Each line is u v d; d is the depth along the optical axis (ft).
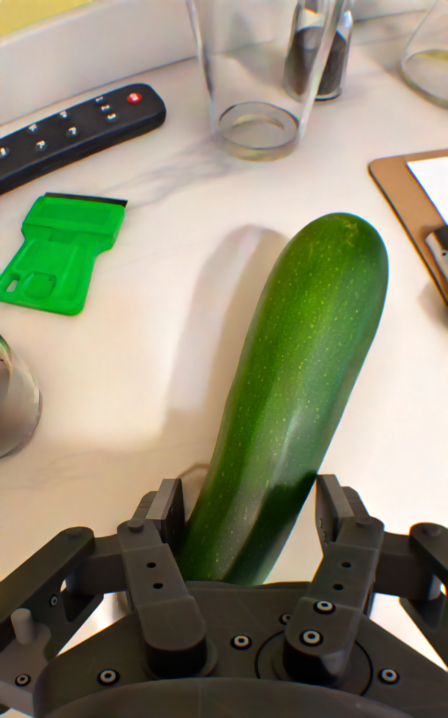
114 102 0.836
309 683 0.226
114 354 0.721
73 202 0.799
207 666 0.255
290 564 0.580
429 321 0.632
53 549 0.423
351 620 0.239
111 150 0.865
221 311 0.707
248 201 0.761
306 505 0.598
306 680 0.226
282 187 0.757
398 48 0.826
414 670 0.220
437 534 0.341
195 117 0.853
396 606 0.532
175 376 0.690
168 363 0.699
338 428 0.618
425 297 0.645
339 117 0.786
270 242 0.727
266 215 0.745
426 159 0.708
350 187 0.731
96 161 0.862
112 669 0.266
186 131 0.844
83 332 0.744
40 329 0.763
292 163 0.770
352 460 0.601
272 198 0.753
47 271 0.766
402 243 0.679
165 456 0.658
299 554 0.581
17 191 0.880
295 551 0.583
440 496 0.559
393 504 0.572
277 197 0.752
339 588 0.287
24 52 0.807
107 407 0.698
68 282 0.755
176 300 0.728
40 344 0.754
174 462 0.653
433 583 0.342
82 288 0.741
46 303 0.746
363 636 0.257
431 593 0.345
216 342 0.693
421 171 0.697
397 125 0.756
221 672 0.252
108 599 0.614
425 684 0.208
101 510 0.653
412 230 0.672
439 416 0.590
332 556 0.320
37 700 0.254
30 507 0.676
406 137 0.743
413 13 0.861
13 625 0.326
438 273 0.641
